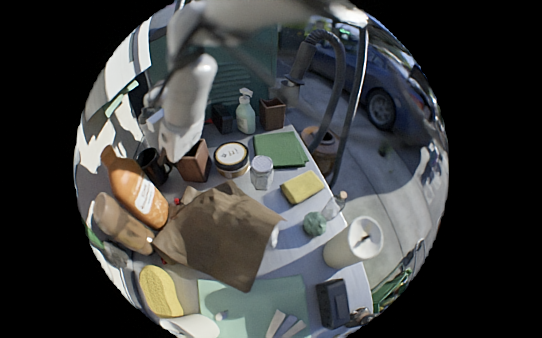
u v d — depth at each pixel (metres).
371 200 1.352
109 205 0.162
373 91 2.009
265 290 0.262
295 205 0.398
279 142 0.534
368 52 2.033
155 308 0.159
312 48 0.449
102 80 0.119
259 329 0.197
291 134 0.557
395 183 1.470
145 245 0.252
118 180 0.204
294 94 0.588
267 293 0.255
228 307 0.233
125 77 0.207
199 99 0.211
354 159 1.725
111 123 0.292
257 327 0.201
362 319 0.132
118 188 0.203
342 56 0.489
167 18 0.735
